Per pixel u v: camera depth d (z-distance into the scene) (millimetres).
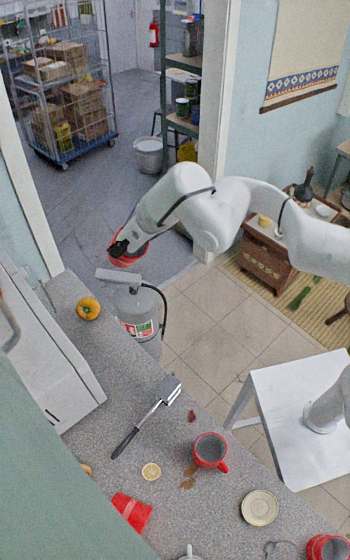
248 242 2102
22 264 1244
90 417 863
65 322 1051
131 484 754
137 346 1006
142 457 800
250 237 2061
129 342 1014
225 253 2487
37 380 652
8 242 1135
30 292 795
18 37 3598
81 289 1135
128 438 794
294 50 1573
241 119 1663
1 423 190
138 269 2377
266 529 682
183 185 485
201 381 1868
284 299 2227
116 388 920
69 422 805
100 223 2675
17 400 297
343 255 448
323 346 2009
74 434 830
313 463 836
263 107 1705
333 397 773
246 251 2168
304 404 951
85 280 2308
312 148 2536
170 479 766
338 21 1648
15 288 800
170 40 4398
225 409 1765
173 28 4206
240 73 1426
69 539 137
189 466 787
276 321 2124
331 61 1891
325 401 814
